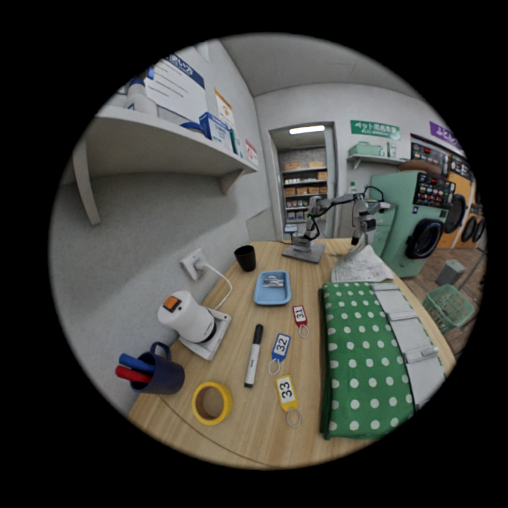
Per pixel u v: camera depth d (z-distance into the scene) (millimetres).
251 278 405
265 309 277
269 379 129
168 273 229
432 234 488
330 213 1461
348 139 787
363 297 198
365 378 74
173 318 126
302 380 119
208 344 186
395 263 778
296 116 789
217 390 110
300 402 87
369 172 913
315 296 284
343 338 141
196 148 156
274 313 262
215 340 187
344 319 171
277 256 518
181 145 126
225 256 493
